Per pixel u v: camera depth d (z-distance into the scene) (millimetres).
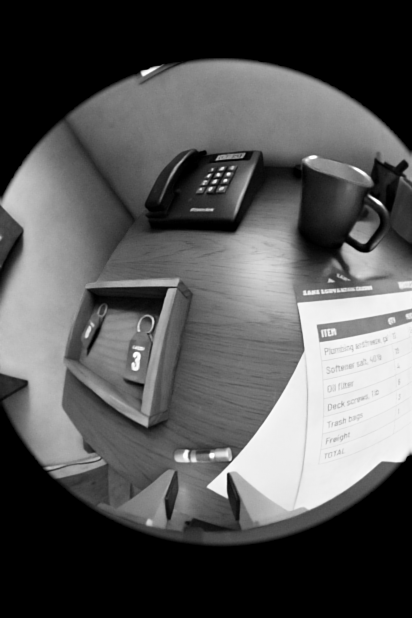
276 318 137
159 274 198
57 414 257
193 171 235
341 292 128
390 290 109
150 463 95
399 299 100
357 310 116
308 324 125
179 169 208
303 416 94
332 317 121
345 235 127
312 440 80
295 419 95
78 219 345
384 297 109
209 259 187
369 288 119
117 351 156
